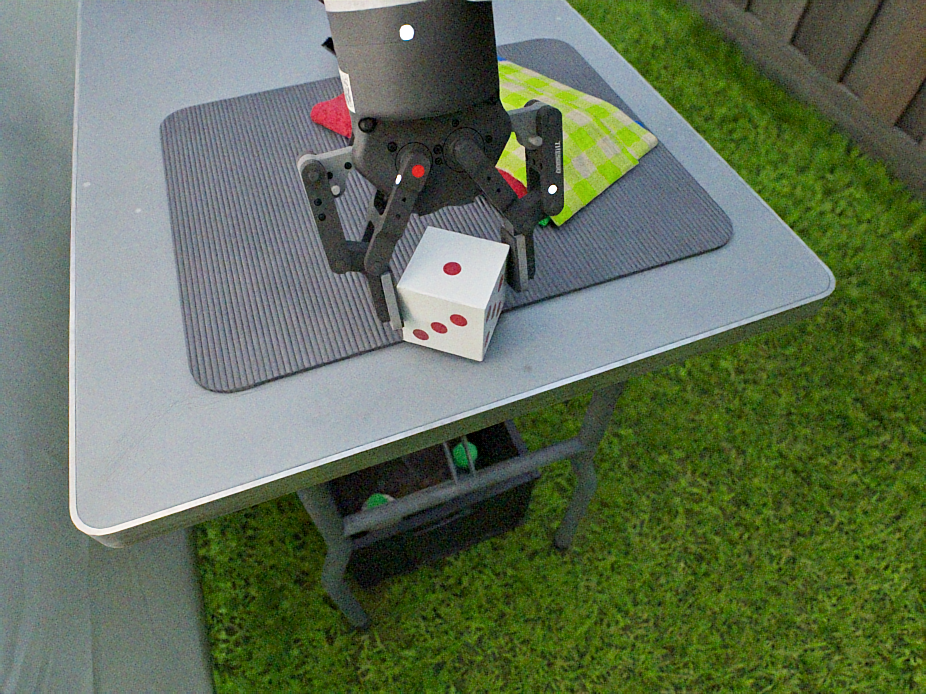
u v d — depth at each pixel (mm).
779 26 1720
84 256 416
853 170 1598
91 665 517
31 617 454
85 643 519
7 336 546
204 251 415
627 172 468
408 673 897
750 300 399
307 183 284
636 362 373
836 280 1348
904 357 1246
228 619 927
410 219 435
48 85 854
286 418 344
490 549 1003
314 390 355
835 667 896
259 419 344
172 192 450
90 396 351
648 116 519
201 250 415
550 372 364
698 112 1721
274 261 410
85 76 550
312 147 482
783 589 952
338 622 944
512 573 992
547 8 630
